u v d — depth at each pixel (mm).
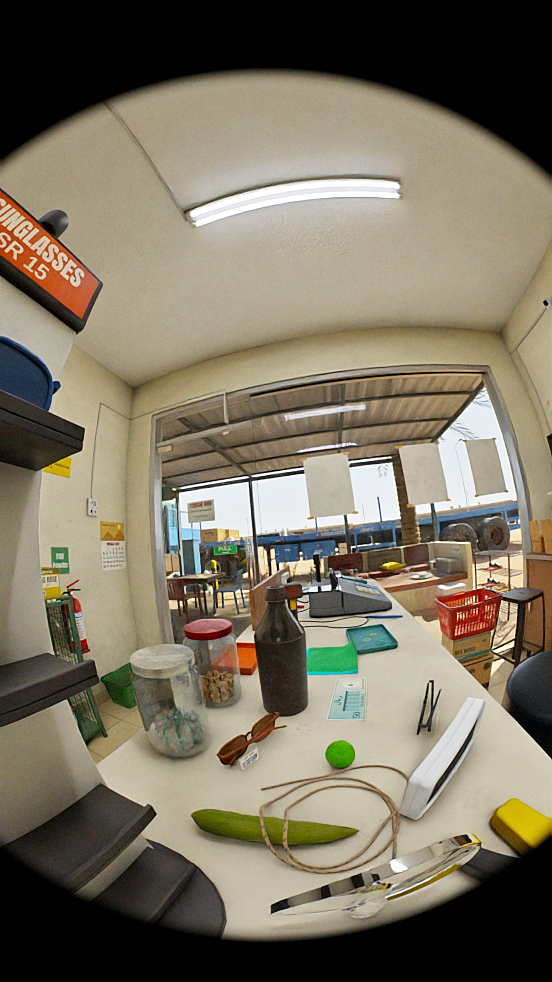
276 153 423
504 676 1067
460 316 1501
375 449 4812
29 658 86
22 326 89
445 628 1298
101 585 1782
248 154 425
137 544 2141
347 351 1895
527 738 119
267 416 3227
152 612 2028
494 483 1533
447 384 2503
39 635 99
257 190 657
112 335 1613
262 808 146
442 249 897
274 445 4316
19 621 89
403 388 2687
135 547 2143
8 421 64
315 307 1652
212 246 1044
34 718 71
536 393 1311
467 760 150
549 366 1040
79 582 1568
